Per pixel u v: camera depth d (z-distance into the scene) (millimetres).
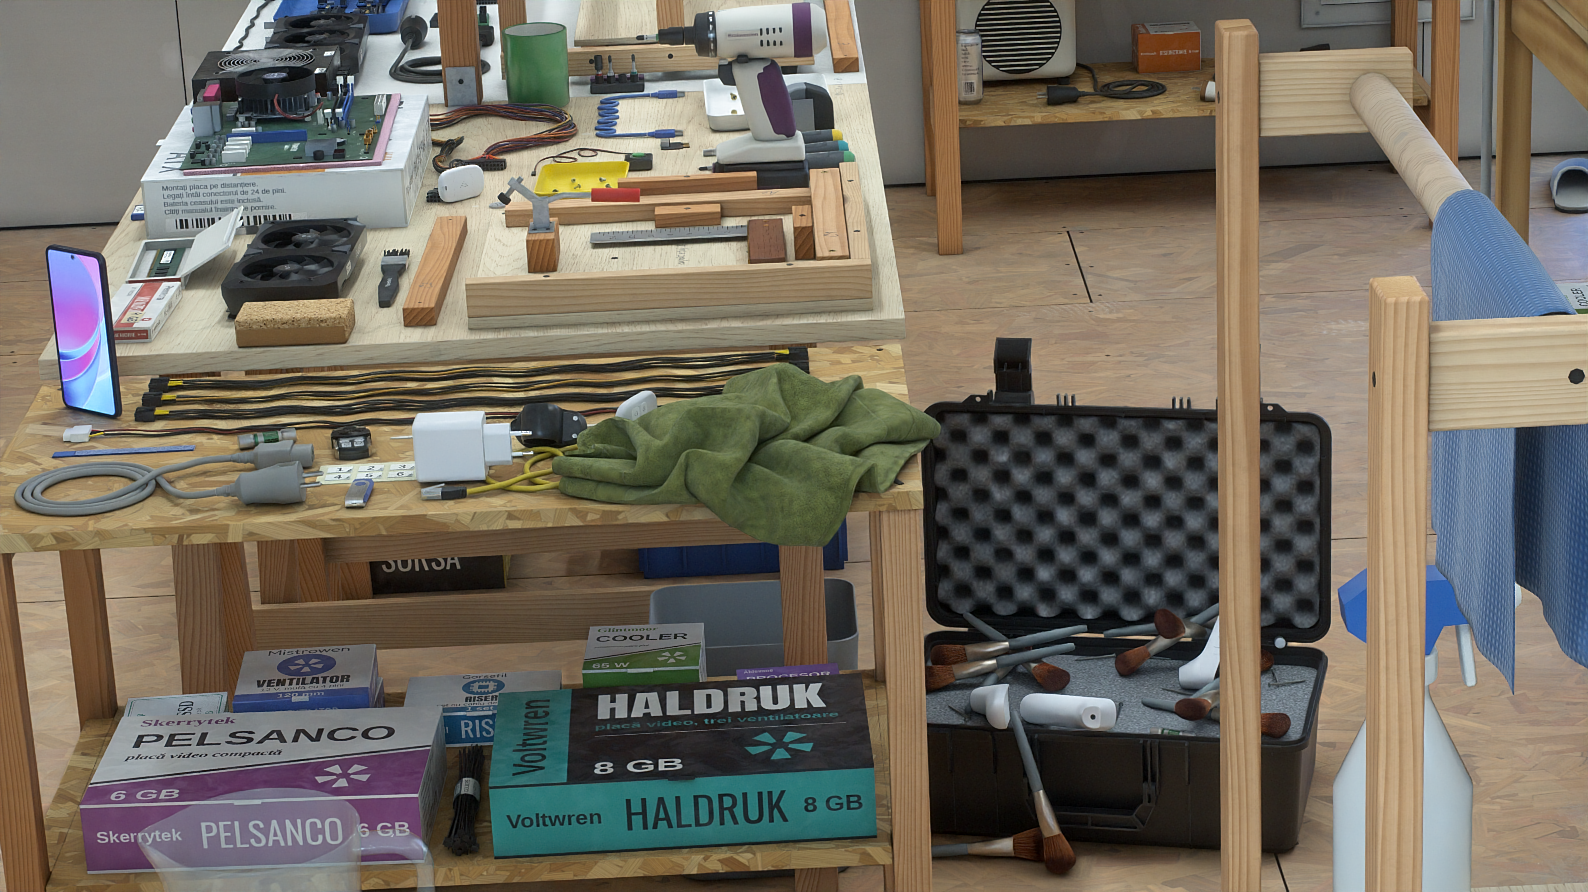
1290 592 4407
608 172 4099
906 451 3190
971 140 7068
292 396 3450
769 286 3563
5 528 3144
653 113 4389
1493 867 4142
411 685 3560
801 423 3220
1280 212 6800
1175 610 4446
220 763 3321
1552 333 1506
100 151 7046
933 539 4485
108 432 3383
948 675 4365
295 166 3938
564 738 3329
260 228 3825
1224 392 2039
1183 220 6778
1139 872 4172
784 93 3942
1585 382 1513
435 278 3679
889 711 3202
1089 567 4455
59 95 7009
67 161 7052
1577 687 4620
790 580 3740
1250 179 1997
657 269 3572
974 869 4199
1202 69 6896
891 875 3680
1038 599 4485
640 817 3250
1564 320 1513
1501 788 4343
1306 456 4346
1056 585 4470
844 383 3257
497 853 3257
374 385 3482
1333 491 5348
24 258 6897
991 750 4206
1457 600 1699
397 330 3582
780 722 3341
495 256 3775
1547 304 1552
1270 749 4136
